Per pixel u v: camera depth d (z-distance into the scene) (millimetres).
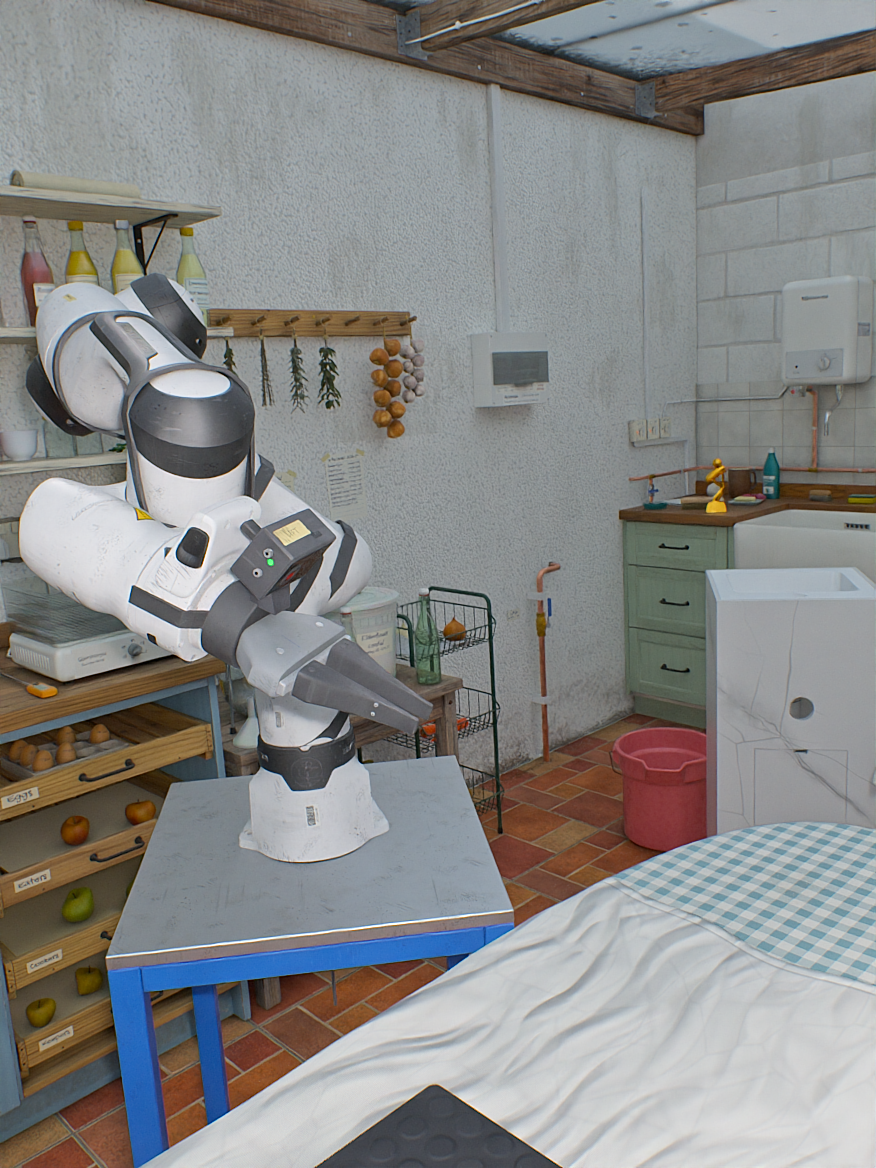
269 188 2769
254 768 2278
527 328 3587
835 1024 808
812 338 3779
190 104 2577
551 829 3248
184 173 2585
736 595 2446
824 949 920
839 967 890
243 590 735
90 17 2373
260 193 2751
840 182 3825
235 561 698
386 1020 836
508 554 3638
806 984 863
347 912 1056
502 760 3733
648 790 3021
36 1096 2037
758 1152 679
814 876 1049
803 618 2370
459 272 3319
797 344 3825
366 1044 807
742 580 2723
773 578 2706
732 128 4094
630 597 4154
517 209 3486
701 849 1122
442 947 1042
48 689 1923
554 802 3455
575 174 3688
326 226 2919
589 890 1038
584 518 3939
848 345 3694
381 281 3086
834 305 3697
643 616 4127
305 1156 701
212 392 757
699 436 4441
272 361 2834
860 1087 729
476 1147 696
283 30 2715
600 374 3918
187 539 707
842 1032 798
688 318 4318
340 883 1119
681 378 4327
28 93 2291
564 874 2947
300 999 2412
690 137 4190
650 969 898
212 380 767
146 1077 1028
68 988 2201
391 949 1035
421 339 3110
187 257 2455
